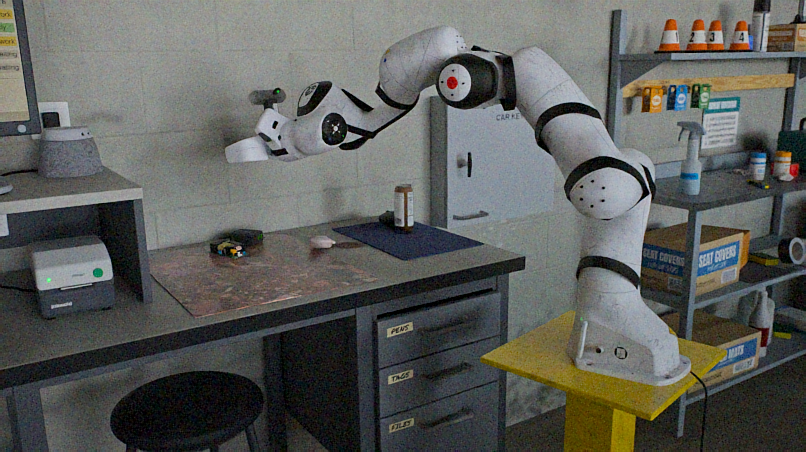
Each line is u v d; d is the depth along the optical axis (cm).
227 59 186.1
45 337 126.1
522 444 260.2
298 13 194.3
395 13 210.9
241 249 176.4
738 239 271.8
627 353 125.1
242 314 136.1
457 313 165.9
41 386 120.4
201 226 190.9
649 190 127.5
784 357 297.8
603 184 115.5
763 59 319.0
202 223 190.9
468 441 176.1
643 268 272.8
